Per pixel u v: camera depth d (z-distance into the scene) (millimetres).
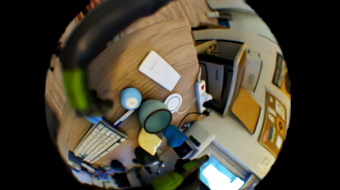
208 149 503
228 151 347
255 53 283
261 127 260
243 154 255
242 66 207
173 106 319
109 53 127
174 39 198
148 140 258
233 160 319
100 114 50
